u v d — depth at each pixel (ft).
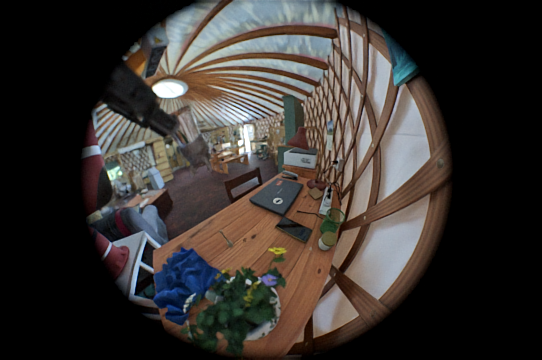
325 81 2.842
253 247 0.956
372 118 0.694
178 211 4.406
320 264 0.645
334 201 1.558
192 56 2.136
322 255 0.735
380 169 0.628
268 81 5.361
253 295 0.199
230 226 1.263
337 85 1.908
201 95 9.171
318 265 0.641
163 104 6.837
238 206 1.702
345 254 0.894
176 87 5.376
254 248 0.943
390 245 0.253
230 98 10.312
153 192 4.066
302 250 0.858
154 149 8.270
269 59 2.879
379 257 0.297
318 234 1.017
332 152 3.614
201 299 0.303
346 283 0.396
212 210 4.852
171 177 9.517
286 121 5.514
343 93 1.556
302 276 0.573
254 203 1.729
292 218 1.367
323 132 4.533
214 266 0.668
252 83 6.437
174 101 7.874
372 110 0.657
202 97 9.449
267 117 16.117
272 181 2.385
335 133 2.884
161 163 8.635
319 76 3.086
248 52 2.492
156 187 6.725
